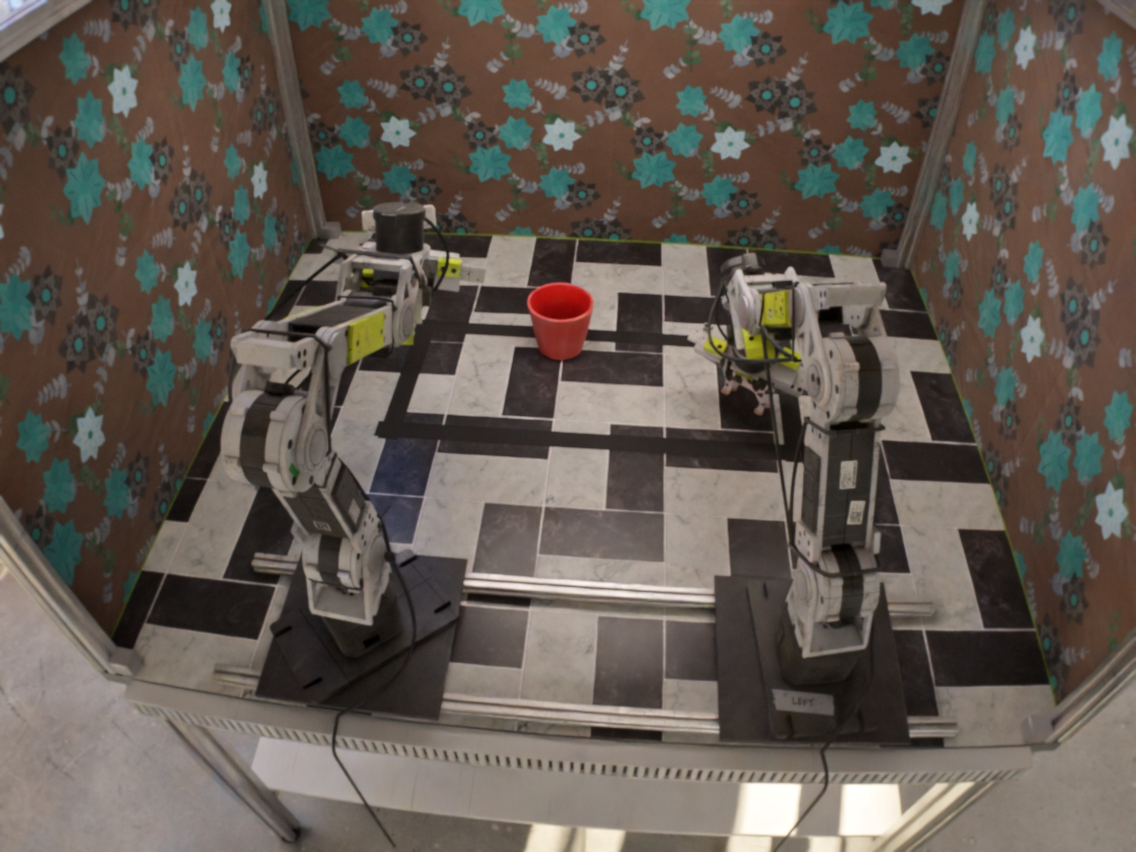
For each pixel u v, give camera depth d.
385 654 0.938
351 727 0.910
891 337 1.409
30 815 1.503
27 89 0.734
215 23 1.124
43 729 1.655
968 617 1.002
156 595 1.028
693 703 0.931
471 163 1.518
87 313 0.902
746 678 0.925
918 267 1.517
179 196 1.095
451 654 0.979
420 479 1.179
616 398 1.297
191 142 1.110
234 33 1.191
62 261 0.842
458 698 0.916
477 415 1.271
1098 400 0.875
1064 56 0.934
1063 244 0.965
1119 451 0.825
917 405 1.286
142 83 0.957
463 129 1.467
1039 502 1.008
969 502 1.140
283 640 0.948
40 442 0.826
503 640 0.993
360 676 0.921
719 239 1.593
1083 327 0.915
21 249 0.765
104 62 0.865
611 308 1.462
